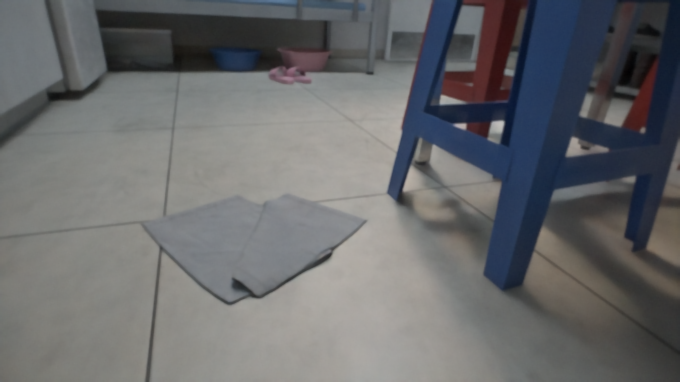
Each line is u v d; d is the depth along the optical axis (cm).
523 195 50.9
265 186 83.3
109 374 39.4
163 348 42.8
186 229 65.0
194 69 229.6
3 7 97.0
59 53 136.8
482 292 54.5
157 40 276.0
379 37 331.6
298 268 56.2
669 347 46.7
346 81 217.9
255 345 43.8
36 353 41.2
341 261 59.6
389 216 73.8
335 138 117.8
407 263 60.0
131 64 215.4
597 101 114.3
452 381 40.8
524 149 50.4
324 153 104.7
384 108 159.5
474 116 82.2
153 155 96.7
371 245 64.2
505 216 53.9
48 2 129.1
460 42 344.5
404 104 168.9
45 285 51.1
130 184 80.7
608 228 73.9
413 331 47.1
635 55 205.9
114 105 140.9
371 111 153.3
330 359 42.6
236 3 206.8
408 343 45.3
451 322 48.8
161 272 54.8
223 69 230.2
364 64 296.9
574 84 46.6
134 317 46.7
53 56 128.7
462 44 346.2
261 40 300.0
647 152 57.4
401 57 326.5
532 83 48.8
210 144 106.7
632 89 202.5
